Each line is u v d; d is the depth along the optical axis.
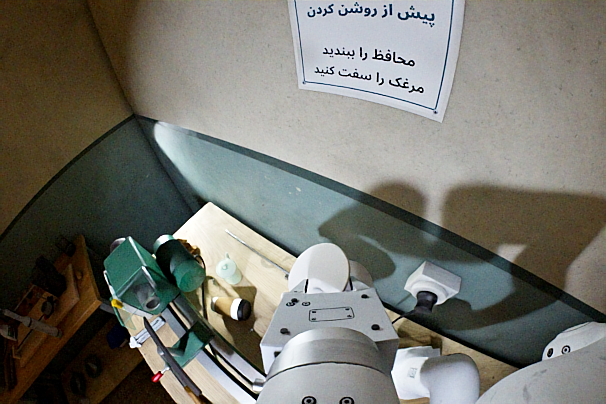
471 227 0.194
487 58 0.087
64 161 0.684
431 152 0.186
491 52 0.081
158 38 0.341
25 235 0.556
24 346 0.333
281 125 0.319
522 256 0.143
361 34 0.150
